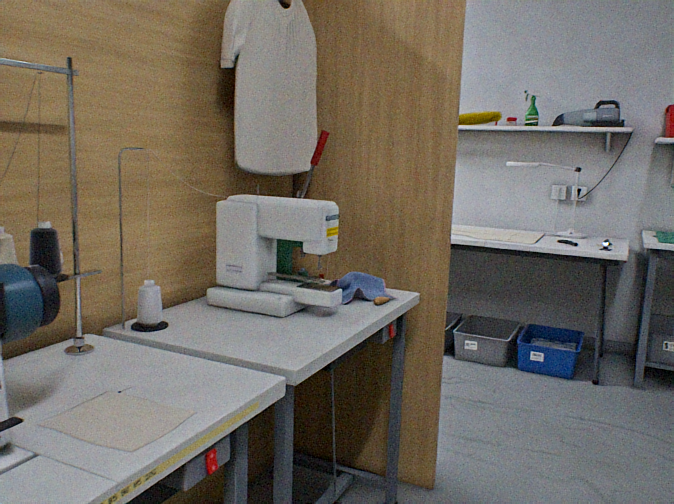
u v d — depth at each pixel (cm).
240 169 180.5
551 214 387.9
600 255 312.5
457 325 391.0
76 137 136.4
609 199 372.0
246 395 110.9
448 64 196.8
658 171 358.5
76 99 135.3
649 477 233.5
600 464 242.1
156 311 148.1
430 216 206.2
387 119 208.3
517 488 222.4
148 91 155.0
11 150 122.4
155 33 155.2
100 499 78.5
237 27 166.5
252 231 166.4
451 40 195.4
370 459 228.8
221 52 168.3
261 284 170.8
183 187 170.9
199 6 169.4
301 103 200.8
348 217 219.6
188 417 101.0
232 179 191.7
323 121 218.9
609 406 299.4
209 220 183.2
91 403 105.0
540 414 287.2
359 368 225.8
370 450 228.3
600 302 322.9
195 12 168.1
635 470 238.4
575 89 372.2
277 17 181.0
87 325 144.7
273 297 164.1
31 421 97.7
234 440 113.2
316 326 155.8
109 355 129.2
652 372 349.9
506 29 385.1
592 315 385.1
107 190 146.1
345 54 211.9
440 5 195.5
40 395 107.7
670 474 236.3
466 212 411.6
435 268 207.8
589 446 257.0
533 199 391.5
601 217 375.3
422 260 209.5
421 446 218.9
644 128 358.7
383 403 223.3
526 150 389.4
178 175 168.5
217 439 101.2
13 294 87.1
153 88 156.5
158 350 133.4
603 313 368.6
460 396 305.2
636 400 308.1
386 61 205.8
